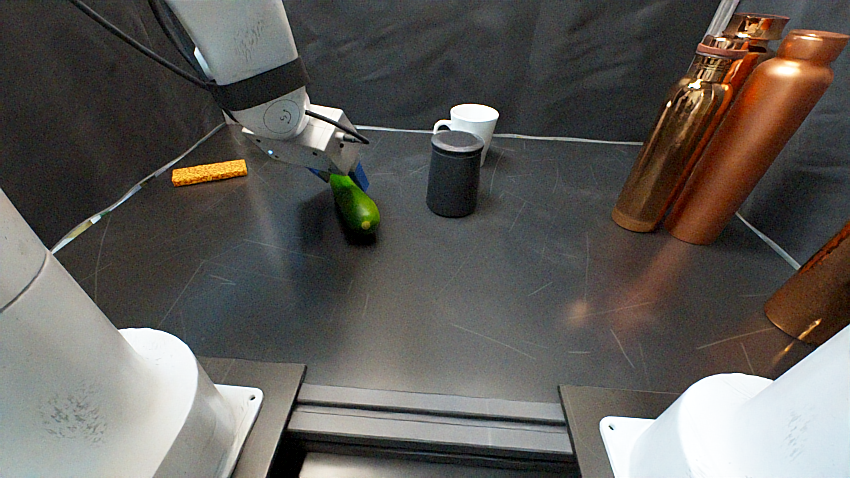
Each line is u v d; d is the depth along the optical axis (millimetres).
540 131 821
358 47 739
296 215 558
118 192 568
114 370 173
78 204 512
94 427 166
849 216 443
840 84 458
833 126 463
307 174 661
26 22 432
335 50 746
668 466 201
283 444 289
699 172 496
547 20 685
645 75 729
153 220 535
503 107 795
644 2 653
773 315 416
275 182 634
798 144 505
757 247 533
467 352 375
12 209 135
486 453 273
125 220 533
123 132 575
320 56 751
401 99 791
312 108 444
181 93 692
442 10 684
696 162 550
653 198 511
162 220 536
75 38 490
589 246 521
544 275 470
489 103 788
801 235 500
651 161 489
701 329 409
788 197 518
